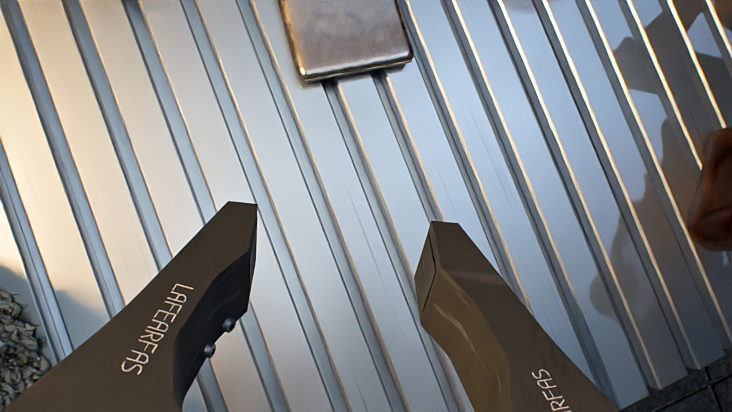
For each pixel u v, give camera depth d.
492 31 0.377
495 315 0.136
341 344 0.329
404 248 0.344
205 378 0.324
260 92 0.341
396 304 0.339
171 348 0.115
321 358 0.338
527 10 0.384
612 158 0.380
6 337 0.276
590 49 0.389
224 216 0.151
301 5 0.343
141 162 0.323
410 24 0.373
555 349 0.130
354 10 0.349
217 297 0.138
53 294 0.306
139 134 0.324
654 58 0.398
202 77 0.336
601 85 0.386
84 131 0.319
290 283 0.340
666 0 0.409
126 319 0.119
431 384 0.336
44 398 0.103
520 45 0.379
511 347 0.129
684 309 0.374
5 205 0.307
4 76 0.315
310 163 0.351
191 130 0.330
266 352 0.332
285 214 0.334
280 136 0.340
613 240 0.372
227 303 0.145
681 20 0.407
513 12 0.382
